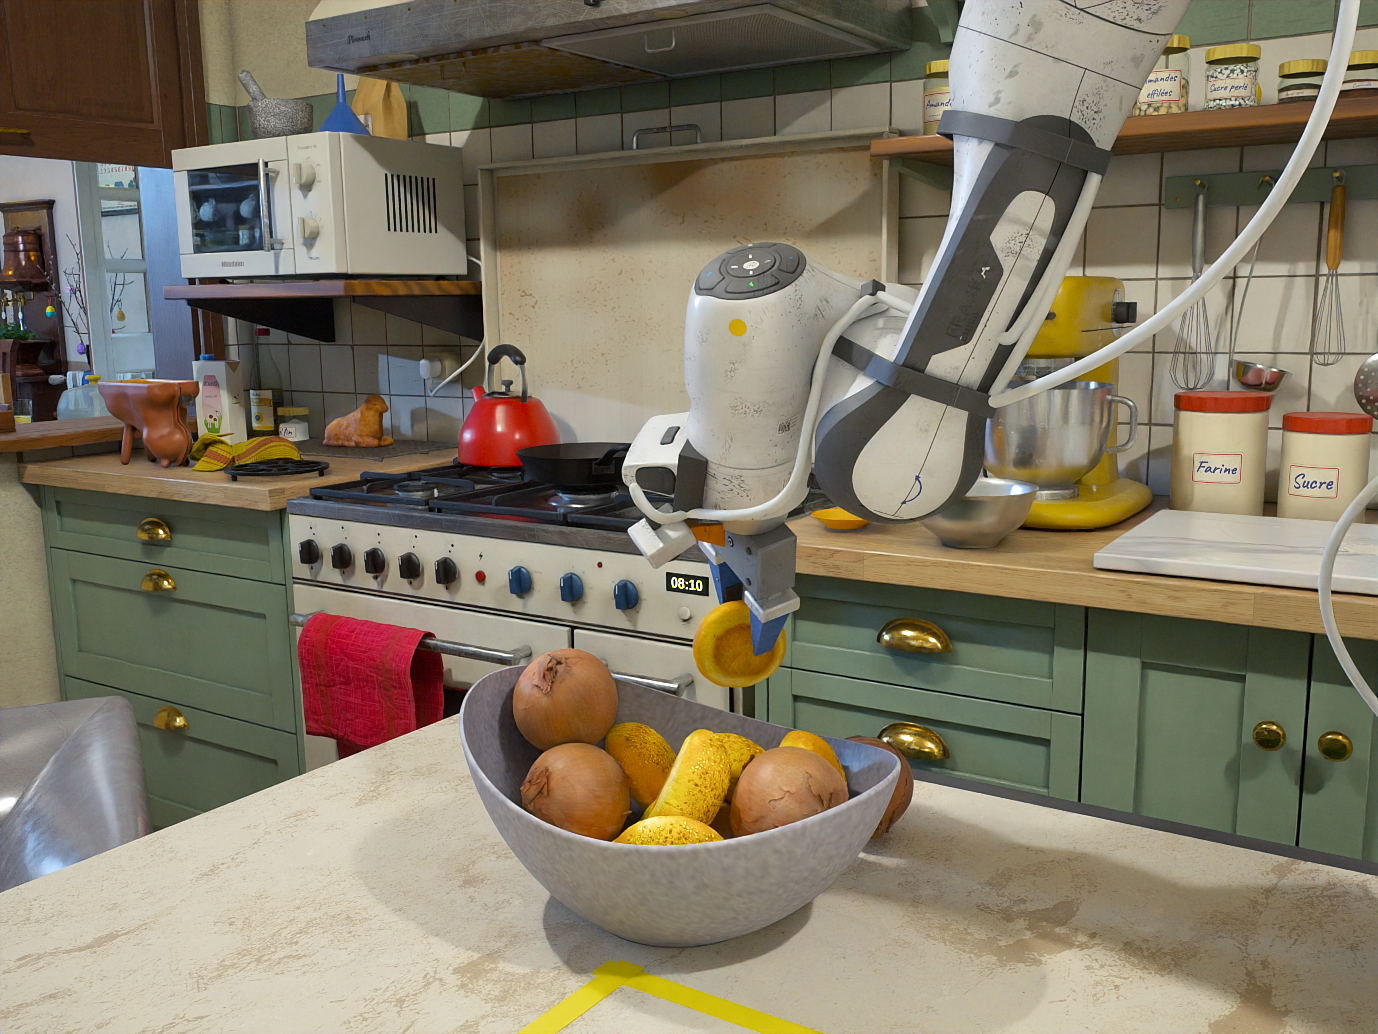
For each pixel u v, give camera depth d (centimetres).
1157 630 147.2
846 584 168.5
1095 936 80.1
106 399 257.7
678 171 234.9
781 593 93.9
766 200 226.0
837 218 219.1
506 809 76.8
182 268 260.5
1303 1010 71.5
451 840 95.8
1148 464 201.7
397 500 213.3
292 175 238.6
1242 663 142.6
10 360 675.2
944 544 164.1
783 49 208.6
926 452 74.0
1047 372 174.6
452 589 204.9
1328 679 138.0
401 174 247.7
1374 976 74.9
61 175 716.1
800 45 205.5
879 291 79.6
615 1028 70.8
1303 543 151.2
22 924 83.8
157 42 283.4
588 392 254.3
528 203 255.2
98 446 282.3
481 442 236.4
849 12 192.5
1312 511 170.2
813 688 173.8
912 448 73.8
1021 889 86.5
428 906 85.4
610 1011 72.5
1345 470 168.1
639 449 90.8
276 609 234.1
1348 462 168.0
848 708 172.2
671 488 89.4
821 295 79.8
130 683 263.9
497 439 235.6
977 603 158.8
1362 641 135.6
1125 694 150.4
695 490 87.4
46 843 127.0
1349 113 157.8
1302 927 80.8
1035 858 91.2
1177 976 75.2
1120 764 152.0
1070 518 170.3
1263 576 138.2
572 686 86.3
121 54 277.4
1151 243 196.1
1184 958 77.3
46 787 140.1
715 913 74.0
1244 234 55.7
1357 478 168.7
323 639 210.1
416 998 74.1
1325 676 138.1
